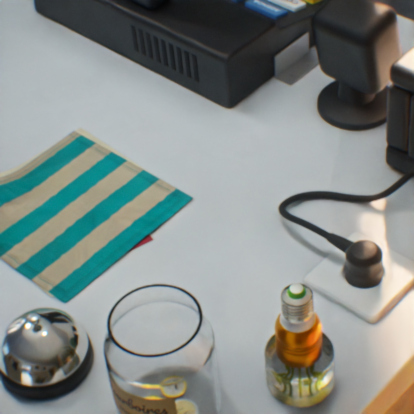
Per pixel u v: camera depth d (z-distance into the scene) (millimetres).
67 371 969
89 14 1335
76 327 987
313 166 1169
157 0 1268
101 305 1052
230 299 1045
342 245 1037
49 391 970
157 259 1090
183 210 1137
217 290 1054
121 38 1316
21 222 1138
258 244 1094
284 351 920
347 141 1194
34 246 1113
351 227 1100
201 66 1236
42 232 1127
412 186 1135
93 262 1090
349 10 1145
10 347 970
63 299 1059
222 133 1219
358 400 951
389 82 1261
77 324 993
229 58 1204
